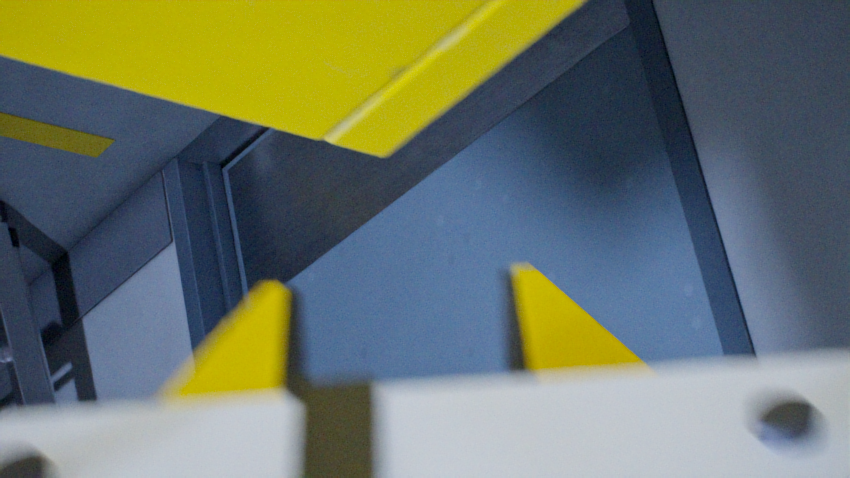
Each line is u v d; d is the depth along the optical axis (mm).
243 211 2586
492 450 148
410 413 153
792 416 147
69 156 2525
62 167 2548
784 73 1812
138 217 2644
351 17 477
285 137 2535
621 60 2080
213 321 2508
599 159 2085
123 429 154
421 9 482
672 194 1996
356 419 151
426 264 2282
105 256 2697
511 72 2212
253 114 510
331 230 2431
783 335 1770
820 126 1771
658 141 2022
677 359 1959
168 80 483
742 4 1864
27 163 2515
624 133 2061
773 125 1814
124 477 147
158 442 152
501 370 2157
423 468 146
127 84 480
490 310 2185
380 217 2361
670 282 1981
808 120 1782
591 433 149
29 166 2523
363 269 2372
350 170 2418
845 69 1758
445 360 2232
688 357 1948
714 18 1889
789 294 1771
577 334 211
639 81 2055
